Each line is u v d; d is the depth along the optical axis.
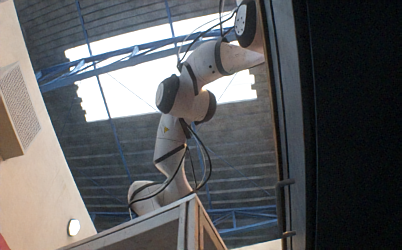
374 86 0.398
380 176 0.458
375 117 0.416
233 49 0.966
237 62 0.959
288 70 0.465
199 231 0.661
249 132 4.719
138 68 4.655
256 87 4.403
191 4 4.122
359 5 0.355
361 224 0.499
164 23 4.268
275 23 0.492
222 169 5.100
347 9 0.358
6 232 2.035
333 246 0.519
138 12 4.266
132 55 4.012
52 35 4.658
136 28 4.371
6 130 2.078
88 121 5.231
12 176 2.258
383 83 0.395
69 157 5.690
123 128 5.162
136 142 5.192
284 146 0.604
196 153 5.097
